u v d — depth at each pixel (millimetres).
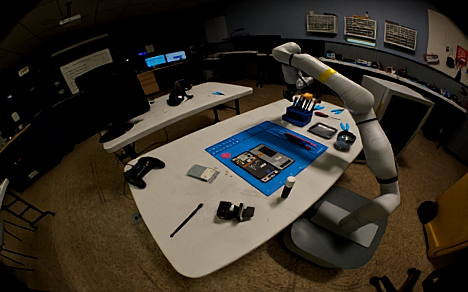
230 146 620
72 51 1663
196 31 3430
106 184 1242
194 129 1870
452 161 873
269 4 1757
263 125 729
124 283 503
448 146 952
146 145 1704
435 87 913
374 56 1460
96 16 1129
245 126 738
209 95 1164
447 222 315
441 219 385
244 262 691
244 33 2741
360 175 1087
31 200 969
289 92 661
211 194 453
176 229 355
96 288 392
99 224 880
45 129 1330
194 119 2087
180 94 1055
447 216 340
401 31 726
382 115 777
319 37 1862
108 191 1170
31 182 1223
